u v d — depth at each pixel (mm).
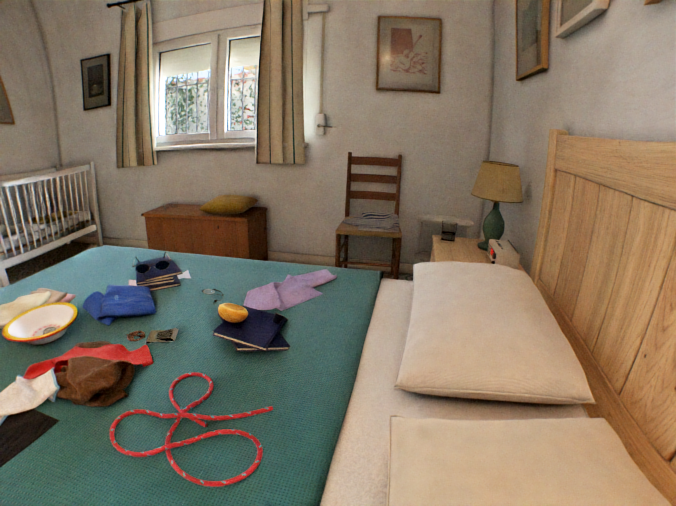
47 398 598
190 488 474
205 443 569
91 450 503
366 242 2952
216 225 2720
